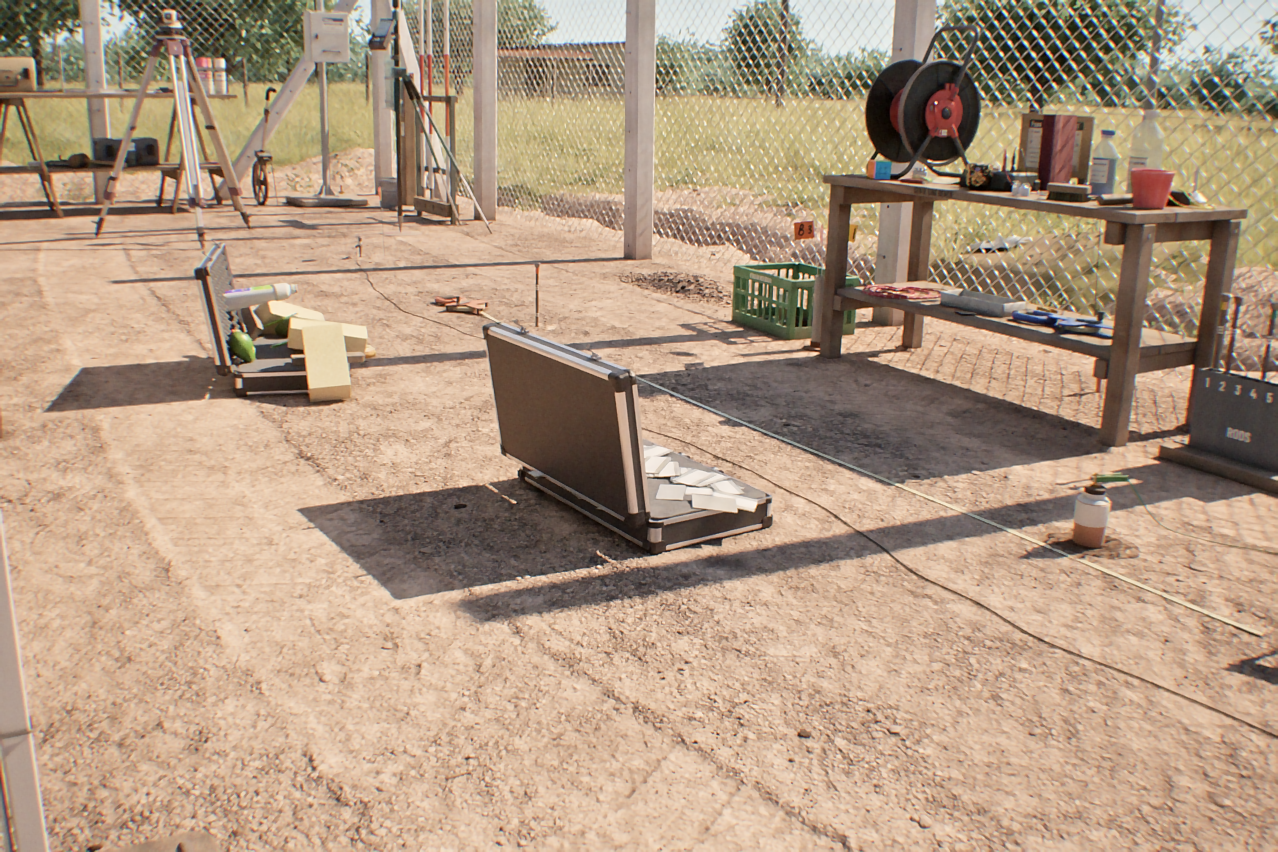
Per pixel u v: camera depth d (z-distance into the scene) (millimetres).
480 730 1686
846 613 2099
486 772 1583
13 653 1063
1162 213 2972
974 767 1623
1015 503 2684
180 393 3424
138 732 1650
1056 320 3433
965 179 3532
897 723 1734
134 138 7915
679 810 1512
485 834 1450
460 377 3692
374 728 1683
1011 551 2401
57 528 2384
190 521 2444
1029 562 2346
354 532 2411
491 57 7564
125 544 2314
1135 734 1713
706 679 1852
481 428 3158
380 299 4960
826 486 2769
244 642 1927
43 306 4656
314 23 8107
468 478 2759
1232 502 2723
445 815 1486
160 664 1845
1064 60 45034
